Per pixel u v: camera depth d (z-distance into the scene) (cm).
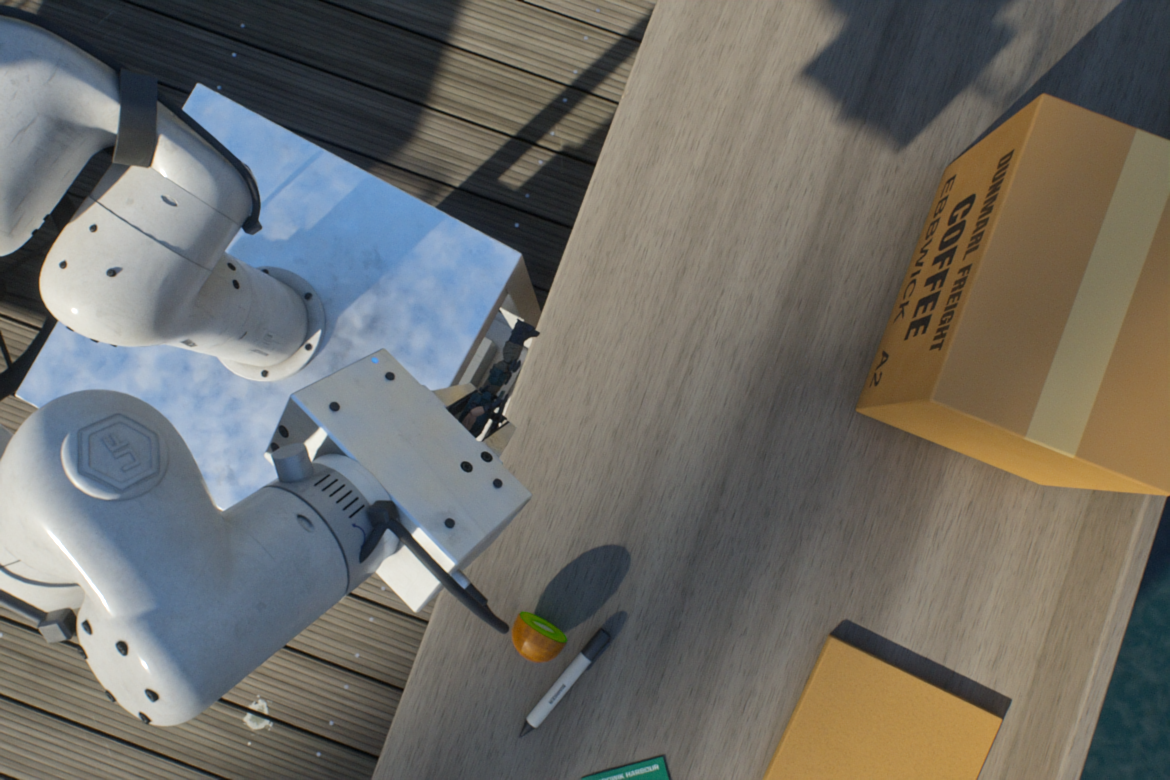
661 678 79.7
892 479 81.1
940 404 63.6
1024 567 80.5
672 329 82.1
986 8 84.5
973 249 66.8
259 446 84.9
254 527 38.2
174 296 58.0
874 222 82.9
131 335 57.3
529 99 171.1
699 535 80.7
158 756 161.9
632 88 83.8
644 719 79.4
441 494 45.9
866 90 83.9
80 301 54.6
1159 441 63.4
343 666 164.7
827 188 83.1
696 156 83.3
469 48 172.0
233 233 60.2
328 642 163.3
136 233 54.8
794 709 79.3
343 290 86.0
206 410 85.1
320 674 162.9
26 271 168.5
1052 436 63.4
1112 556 74.6
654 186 83.1
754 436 81.4
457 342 85.7
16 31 47.9
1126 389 63.7
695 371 81.8
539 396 81.6
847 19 84.4
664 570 80.4
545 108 171.0
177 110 53.9
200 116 87.3
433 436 48.4
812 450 81.3
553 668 79.8
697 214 82.9
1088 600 75.7
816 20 84.4
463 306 85.9
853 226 82.9
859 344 82.0
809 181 83.2
